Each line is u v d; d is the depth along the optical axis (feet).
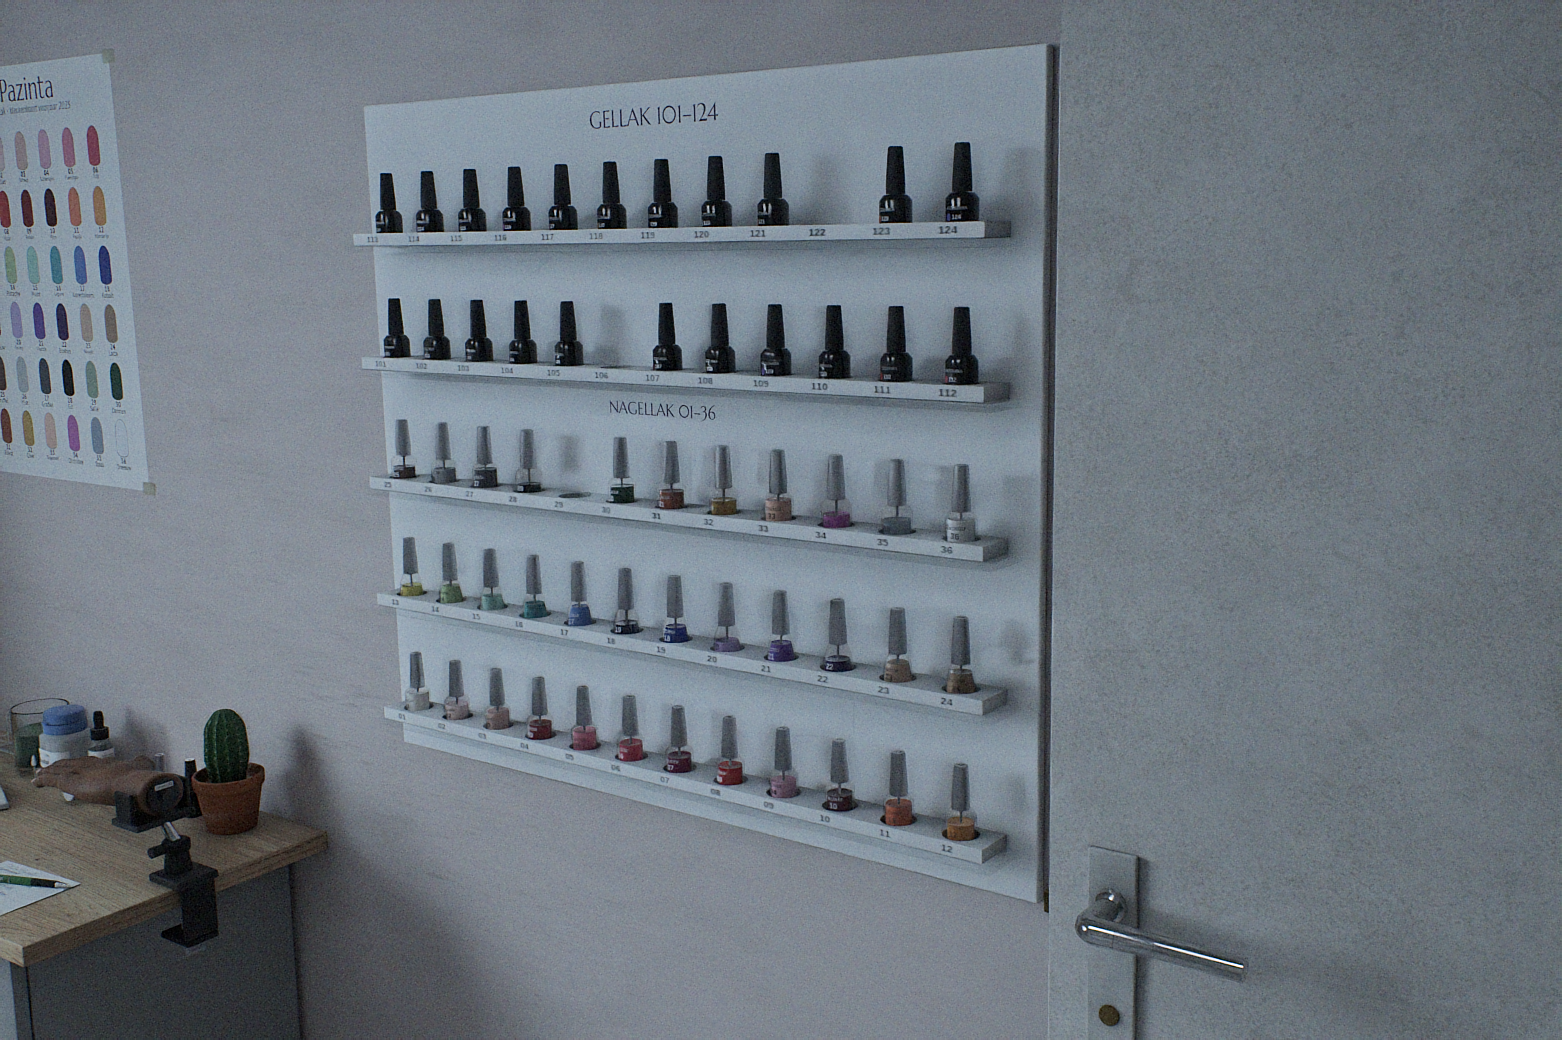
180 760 7.576
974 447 4.726
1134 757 4.040
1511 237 3.344
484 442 5.806
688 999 5.834
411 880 6.685
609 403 5.561
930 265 4.719
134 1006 6.564
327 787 6.931
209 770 6.893
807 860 5.400
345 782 6.850
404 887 6.720
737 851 5.582
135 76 6.950
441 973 6.660
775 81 4.944
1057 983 4.278
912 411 4.834
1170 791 3.996
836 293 4.931
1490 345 3.399
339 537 6.620
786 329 5.064
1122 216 3.838
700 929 5.744
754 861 5.542
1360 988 3.786
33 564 8.089
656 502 5.422
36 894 6.293
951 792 4.963
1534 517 3.401
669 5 5.190
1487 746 3.530
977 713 4.663
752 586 5.308
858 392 4.736
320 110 6.277
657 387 5.420
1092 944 3.953
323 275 6.422
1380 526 3.591
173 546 7.339
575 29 5.442
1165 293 3.803
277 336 6.656
